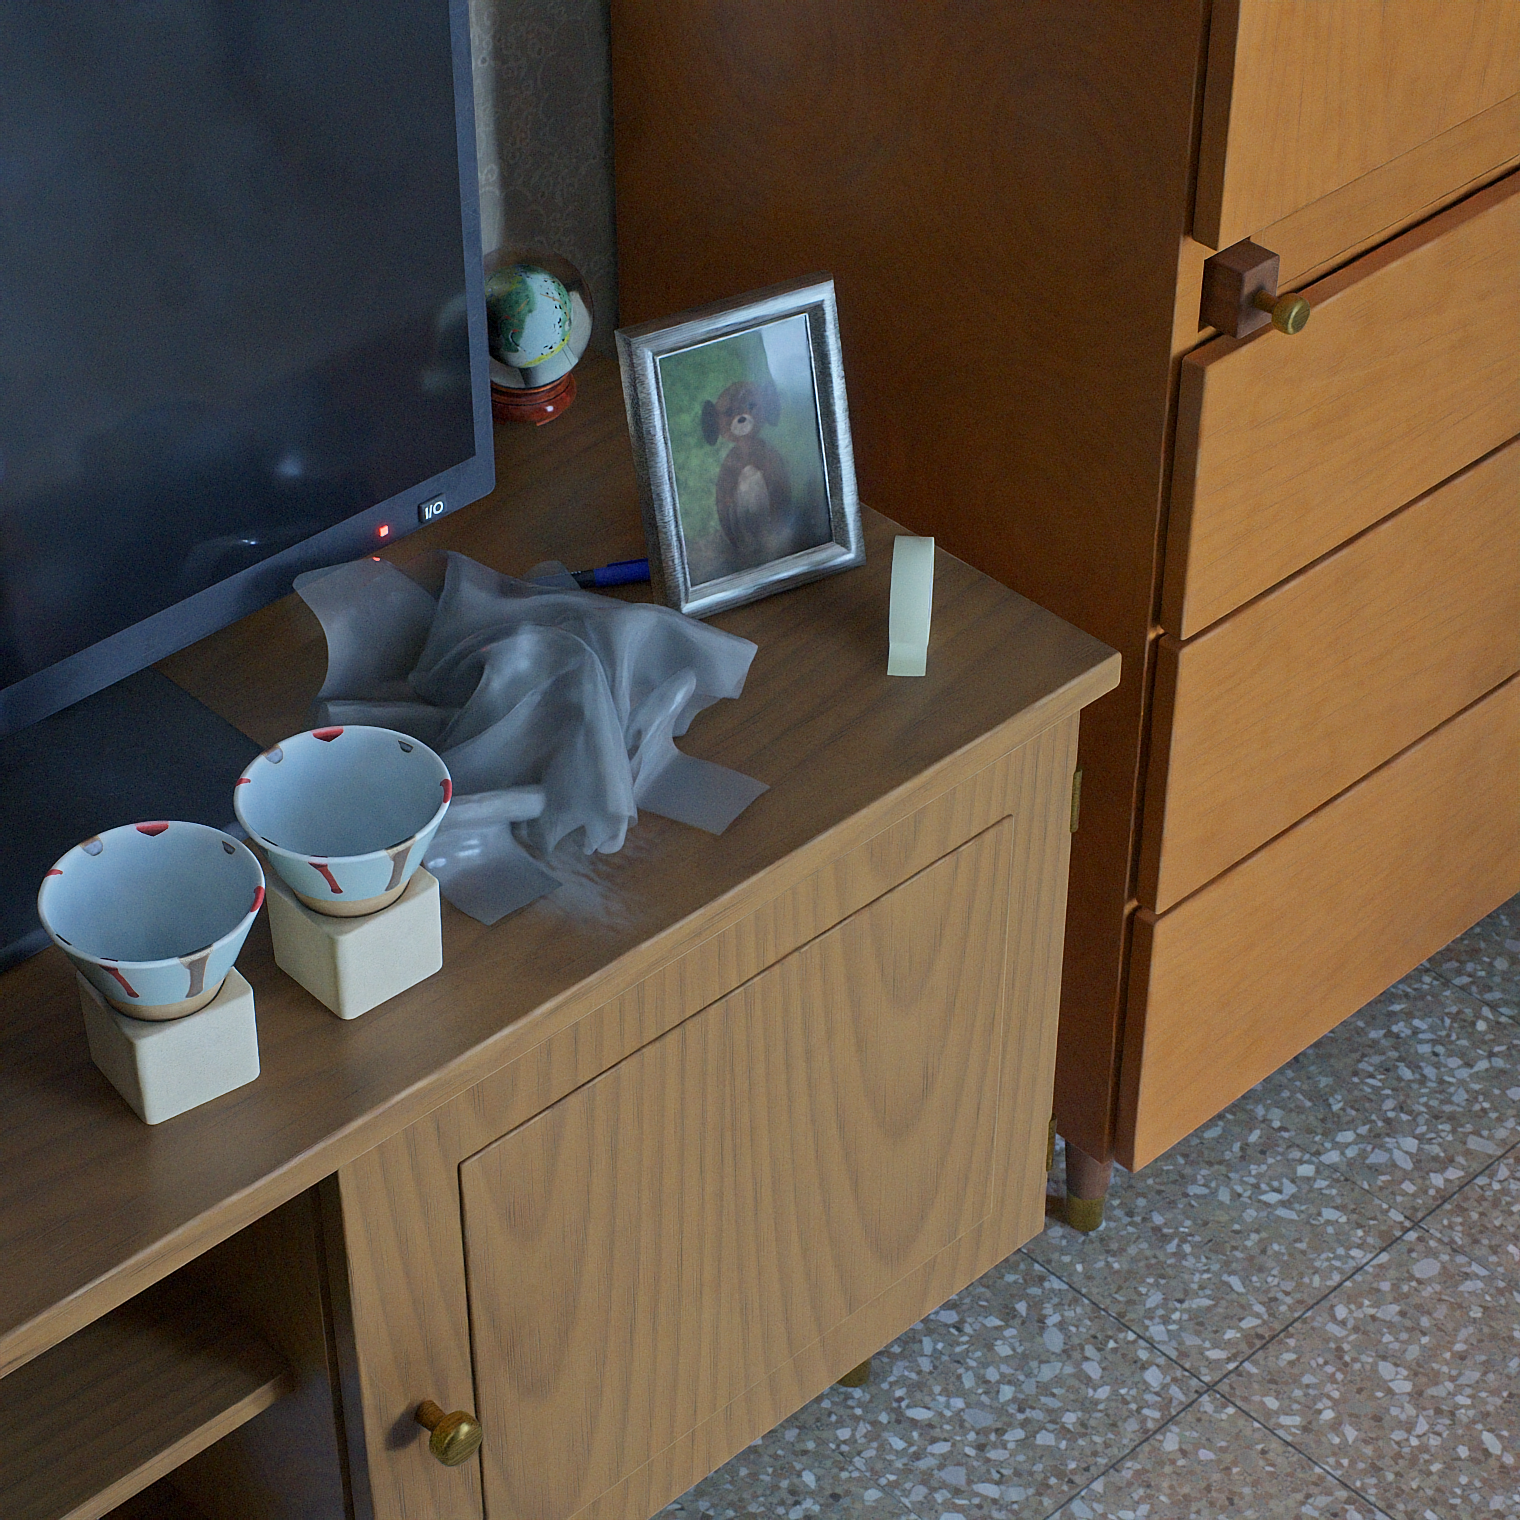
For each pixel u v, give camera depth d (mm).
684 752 1737
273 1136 1527
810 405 1812
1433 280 1873
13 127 1478
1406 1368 2168
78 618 1631
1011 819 1818
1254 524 1859
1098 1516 2077
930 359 1907
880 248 1897
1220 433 1794
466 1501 1757
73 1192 1500
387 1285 1626
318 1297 1631
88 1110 1539
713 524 1808
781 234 1955
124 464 1608
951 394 1907
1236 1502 2086
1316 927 2127
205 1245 1499
